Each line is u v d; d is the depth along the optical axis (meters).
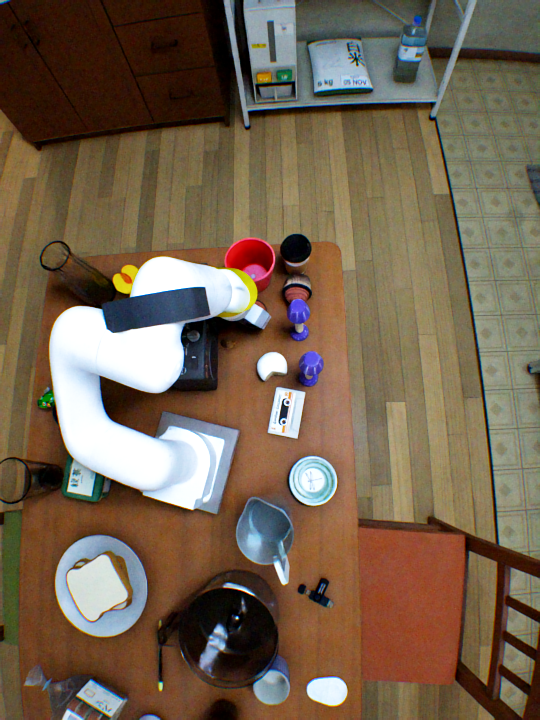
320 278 0.926
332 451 0.830
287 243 0.840
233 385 0.885
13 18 1.260
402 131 1.814
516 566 0.791
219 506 0.811
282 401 0.856
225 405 0.876
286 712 0.714
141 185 1.880
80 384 0.529
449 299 1.597
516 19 1.630
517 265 1.603
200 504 0.797
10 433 1.645
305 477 0.815
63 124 1.819
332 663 0.730
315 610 0.759
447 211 1.692
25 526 0.854
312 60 1.757
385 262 1.663
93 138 1.989
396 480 1.453
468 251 1.639
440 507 1.414
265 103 1.758
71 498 0.859
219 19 1.668
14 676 1.396
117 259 0.992
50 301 0.983
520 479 1.406
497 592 0.844
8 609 1.063
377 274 1.653
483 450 1.446
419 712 1.244
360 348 1.585
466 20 1.304
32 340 1.739
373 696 1.277
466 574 1.016
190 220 1.804
